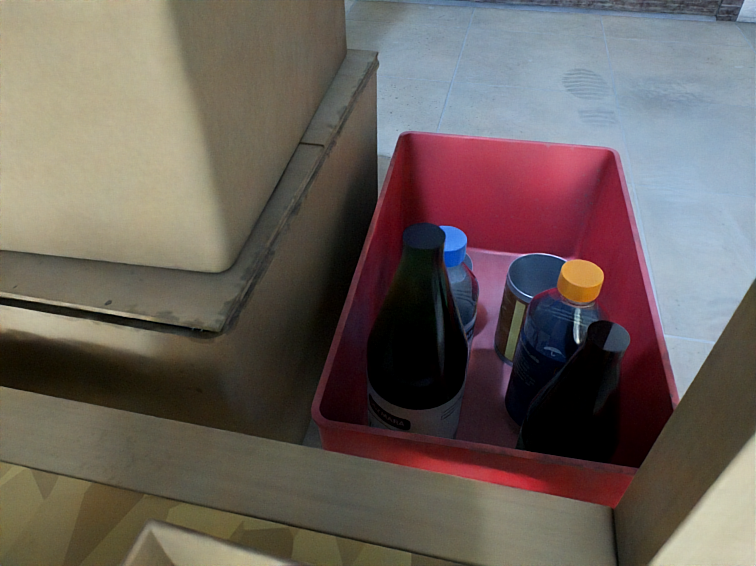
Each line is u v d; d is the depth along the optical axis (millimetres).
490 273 750
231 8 323
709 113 1086
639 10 1492
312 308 528
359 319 517
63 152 317
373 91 650
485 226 757
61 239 366
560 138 1019
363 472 297
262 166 401
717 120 1065
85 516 281
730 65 1252
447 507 283
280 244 409
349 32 1420
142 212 338
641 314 485
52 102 296
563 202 712
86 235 360
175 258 360
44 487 292
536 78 1210
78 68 280
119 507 284
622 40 1367
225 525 277
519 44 1353
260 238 395
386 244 635
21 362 413
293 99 454
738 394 175
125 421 321
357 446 404
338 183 556
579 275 447
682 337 671
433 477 294
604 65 1258
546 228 742
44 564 264
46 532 275
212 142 317
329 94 563
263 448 308
